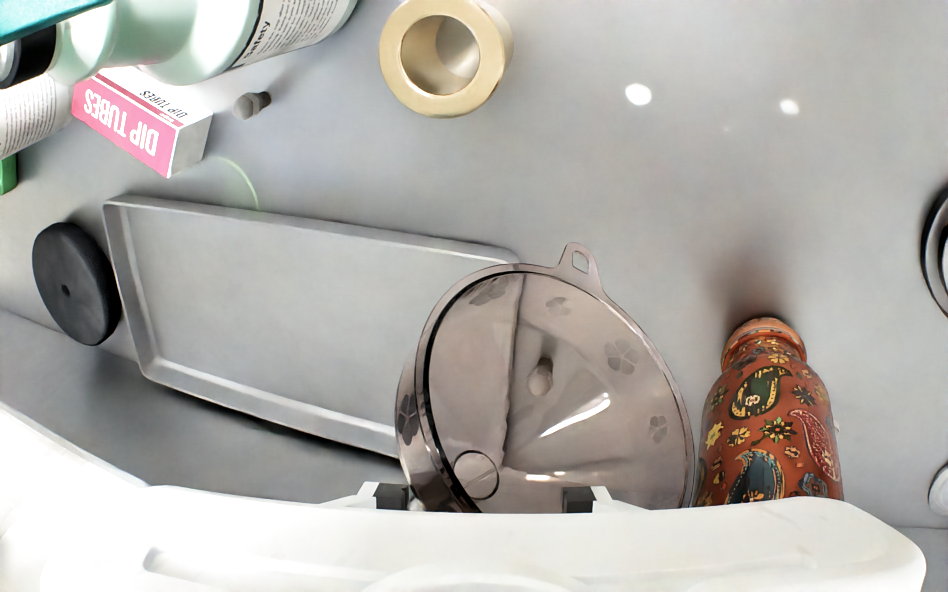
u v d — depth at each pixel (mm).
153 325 519
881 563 86
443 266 400
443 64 340
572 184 354
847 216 310
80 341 538
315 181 401
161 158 380
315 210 412
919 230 296
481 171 366
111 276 503
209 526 129
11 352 550
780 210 322
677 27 293
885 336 334
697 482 263
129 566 102
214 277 465
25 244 545
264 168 408
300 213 417
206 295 478
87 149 451
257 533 129
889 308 325
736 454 244
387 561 121
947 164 271
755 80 293
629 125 327
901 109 269
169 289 489
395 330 436
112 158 446
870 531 108
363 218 405
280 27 268
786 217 323
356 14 338
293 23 277
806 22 268
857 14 254
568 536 135
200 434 483
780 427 244
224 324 487
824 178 305
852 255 319
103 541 110
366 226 407
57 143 459
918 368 335
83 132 443
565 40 315
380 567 118
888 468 376
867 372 349
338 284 431
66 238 474
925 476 369
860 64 267
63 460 451
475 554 126
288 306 455
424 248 372
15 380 511
